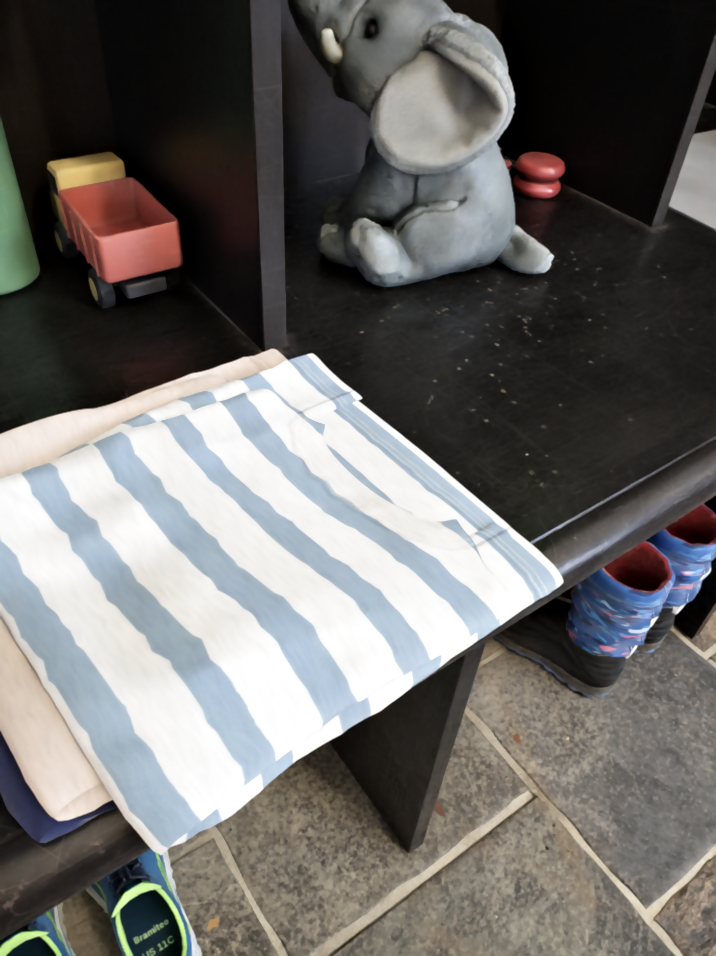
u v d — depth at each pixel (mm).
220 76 452
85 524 384
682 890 719
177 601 347
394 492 445
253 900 696
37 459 421
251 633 328
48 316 580
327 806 763
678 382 560
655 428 517
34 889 289
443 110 545
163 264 567
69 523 385
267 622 333
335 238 643
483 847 741
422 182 588
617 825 763
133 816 286
